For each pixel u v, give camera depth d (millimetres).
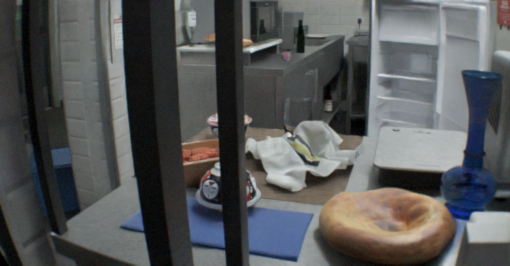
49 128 4228
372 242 548
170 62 316
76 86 1977
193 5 2486
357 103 4412
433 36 2554
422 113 3002
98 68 1905
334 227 598
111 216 694
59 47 1955
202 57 2377
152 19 287
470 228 437
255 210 729
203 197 707
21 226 546
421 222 597
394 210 668
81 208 2177
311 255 594
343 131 4147
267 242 625
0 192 503
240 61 454
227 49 440
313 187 822
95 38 1872
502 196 699
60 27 1930
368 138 1110
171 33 314
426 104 2680
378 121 2980
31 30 530
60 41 1949
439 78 2410
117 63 2004
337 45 3914
